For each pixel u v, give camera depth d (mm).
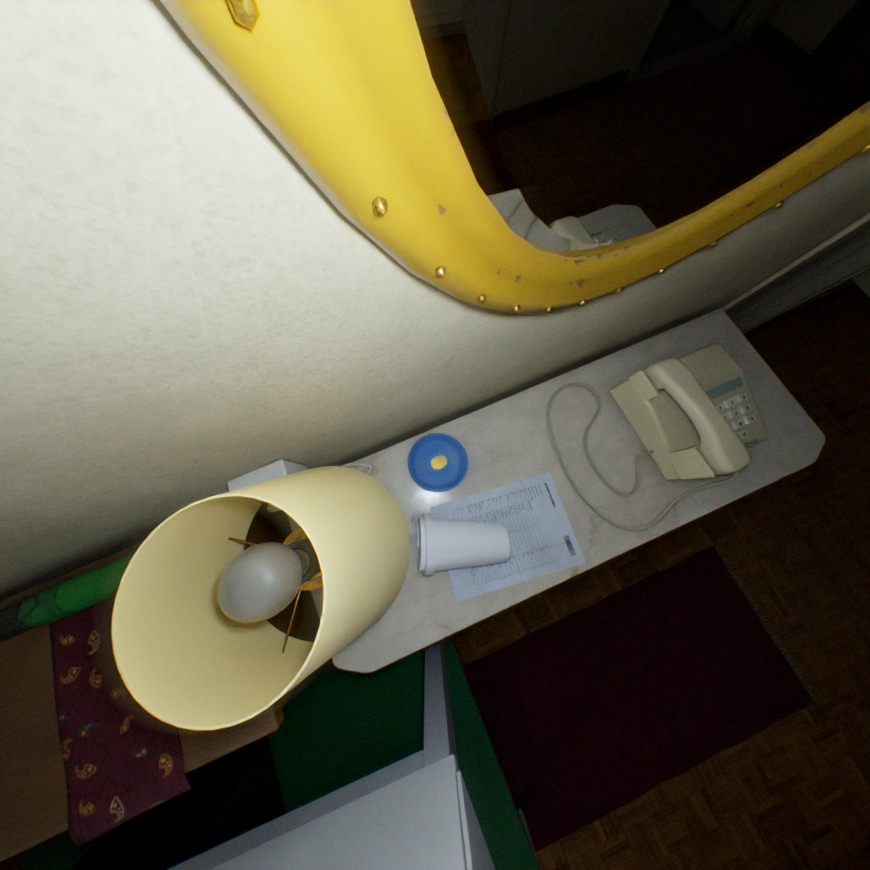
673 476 465
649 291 354
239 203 103
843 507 1214
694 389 410
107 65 68
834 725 1041
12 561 331
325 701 905
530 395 527
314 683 917
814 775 1010
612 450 499
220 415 225
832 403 1320
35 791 360
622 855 974
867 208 398
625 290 321
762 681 1073
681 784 1014
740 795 1003
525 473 494
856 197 342
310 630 548
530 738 1052
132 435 204
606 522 472
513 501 483
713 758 1029
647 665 1095
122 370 150
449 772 347
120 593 161
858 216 415
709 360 470
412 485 495
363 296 170
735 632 1113
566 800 1007
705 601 1140
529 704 1077
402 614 448
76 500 259
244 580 176
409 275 169
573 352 475
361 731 884
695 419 408
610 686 1083
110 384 155
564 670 1099
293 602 533
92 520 315
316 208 115
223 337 156
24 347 119
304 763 869
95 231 95
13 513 236
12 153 74
